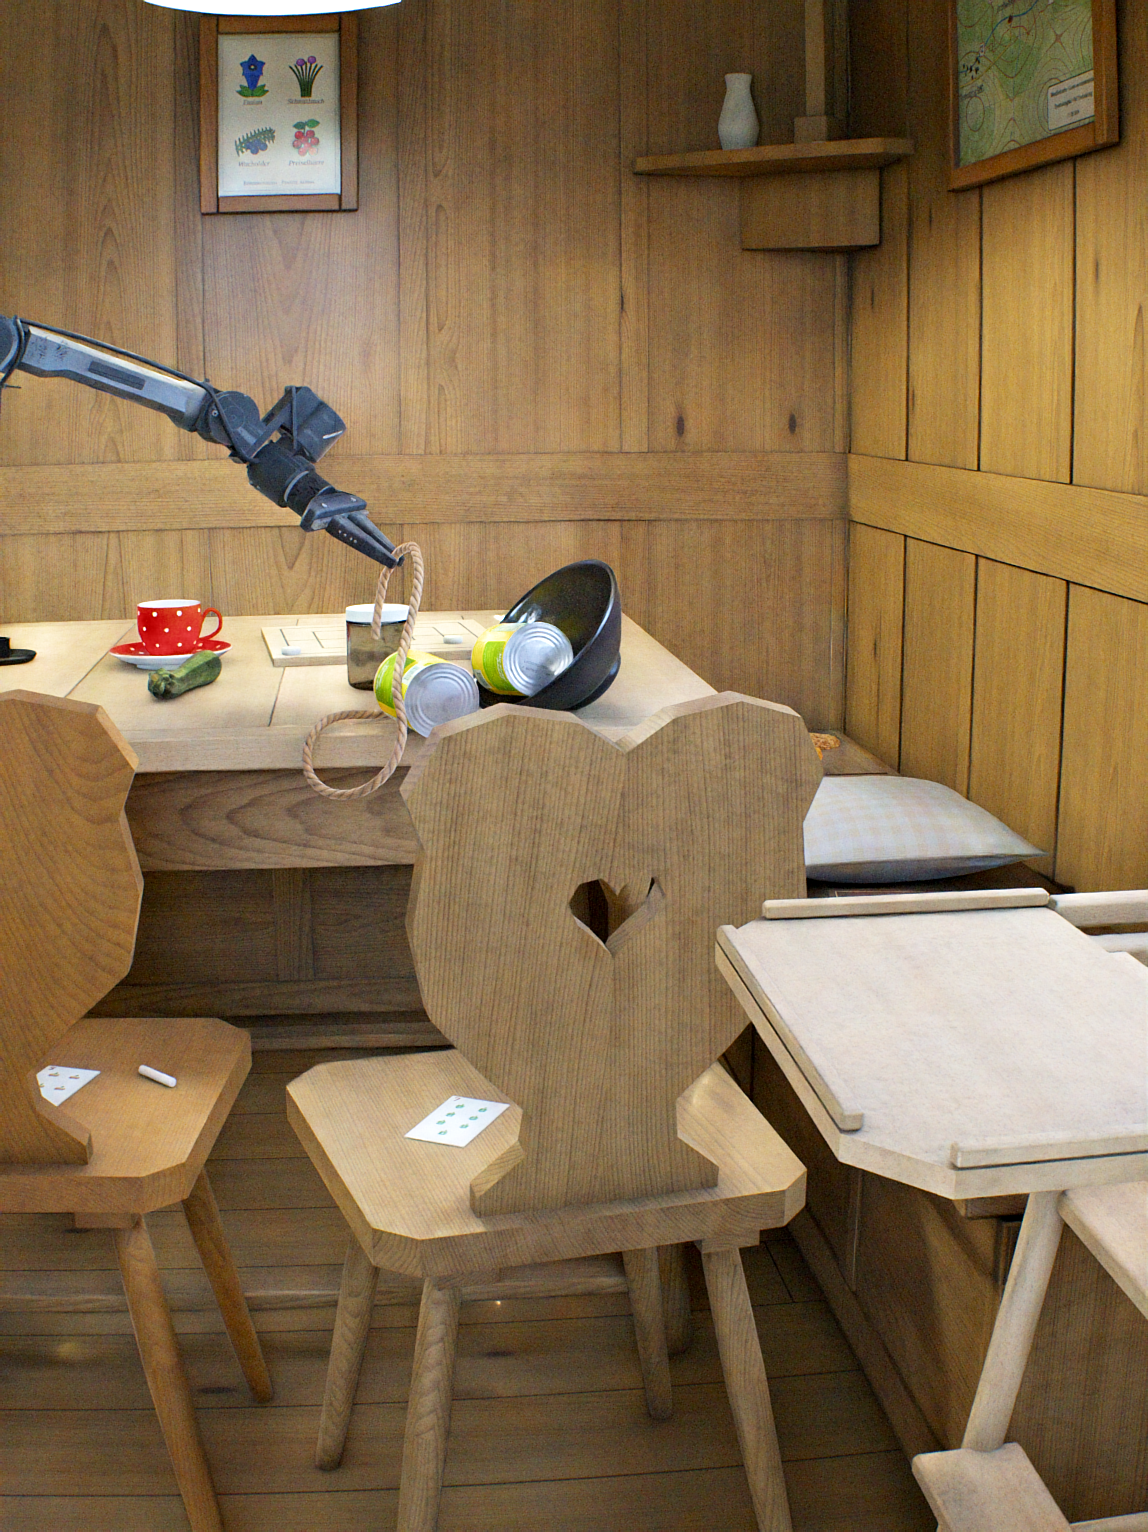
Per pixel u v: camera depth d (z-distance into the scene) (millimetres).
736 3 3055
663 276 3147
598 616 1898
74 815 1337
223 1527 1530
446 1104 1587
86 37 2940
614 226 3119
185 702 1938
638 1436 1828
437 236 3088
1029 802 2405
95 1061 1685
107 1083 1630
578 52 3045
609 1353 2002
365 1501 1706
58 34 2933
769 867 1325
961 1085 863
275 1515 1677
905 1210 1703
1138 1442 1471
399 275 3091
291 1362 1976
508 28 3022
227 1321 1842
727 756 1281
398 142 3044
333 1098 1603
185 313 3060
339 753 1759
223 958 2917
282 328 3091
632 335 3158
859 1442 1804
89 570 3140
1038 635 2352
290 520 3157
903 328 2868
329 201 3028
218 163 3003
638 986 1330
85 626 2595
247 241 3051
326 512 1863
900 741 2998
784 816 1313
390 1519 1676
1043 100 2176
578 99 3063
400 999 2960
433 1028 2770
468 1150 1492
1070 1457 1465
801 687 3335
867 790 2370
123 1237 1495
